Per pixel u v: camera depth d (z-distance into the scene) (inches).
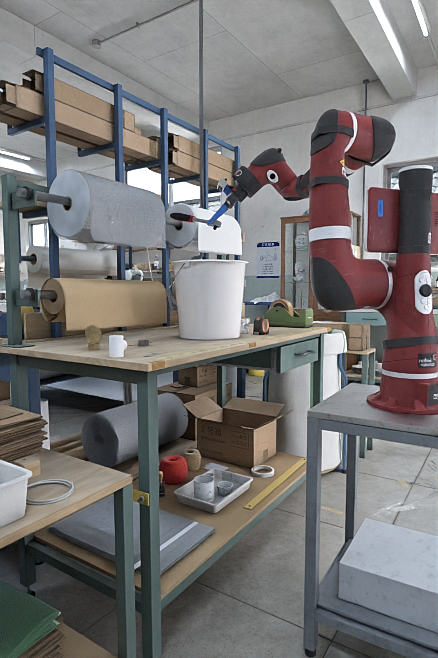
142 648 43.77
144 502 41.90
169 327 81.91
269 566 61.54
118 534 38.48
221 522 58.11
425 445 38.70
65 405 149.00
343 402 47.30
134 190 58.45
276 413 82.82
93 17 136.68
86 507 62.18
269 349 64.94
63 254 65.42
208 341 57.05
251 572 60.23
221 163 96.63
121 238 58.50
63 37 147.44
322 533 69.93
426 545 49.10
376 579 44.16
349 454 57.01
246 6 131.65
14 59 143.15
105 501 62.31
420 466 96.46
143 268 245.84
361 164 50.32
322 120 44.79
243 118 211.79
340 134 43.78
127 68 168.47
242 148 213.24
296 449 89.68
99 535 53.89
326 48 154.71
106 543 52.19
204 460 79.50
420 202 43.29
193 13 134.96
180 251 237.98
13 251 51.36
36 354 48.25
